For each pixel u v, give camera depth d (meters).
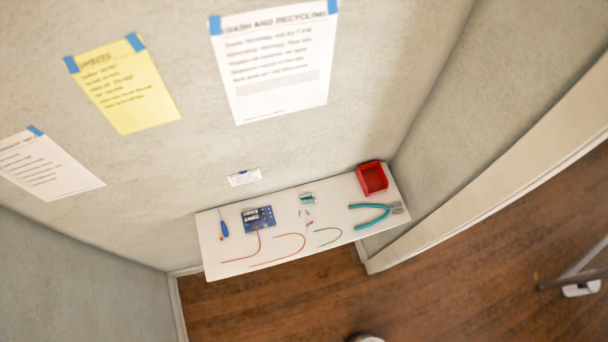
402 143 0.996
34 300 0.584
